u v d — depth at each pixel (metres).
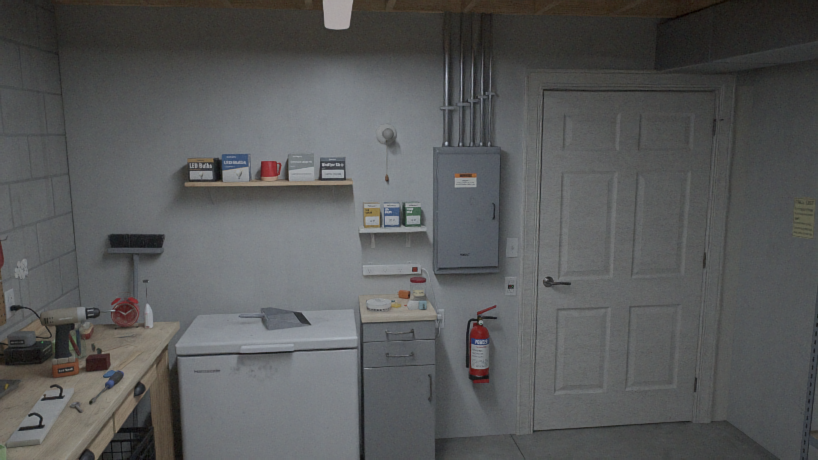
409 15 3.284
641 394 3.804
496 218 3.392
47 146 2.962
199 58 3.187
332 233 3.413
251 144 3.286
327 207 3.388
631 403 3.805
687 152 3.598
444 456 3.477
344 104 3.314
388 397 3.156
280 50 3.231
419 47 3.316
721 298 3.771
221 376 2.871
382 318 3.078
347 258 3.445
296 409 2.941
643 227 3.639
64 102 3.140
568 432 3.752
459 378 3.639
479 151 3.345
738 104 3.591
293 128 3.300
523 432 3.727
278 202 3.351
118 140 3.200
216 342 2.850
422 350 3.140
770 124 3.457
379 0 3.217
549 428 3.762
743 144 3.633
